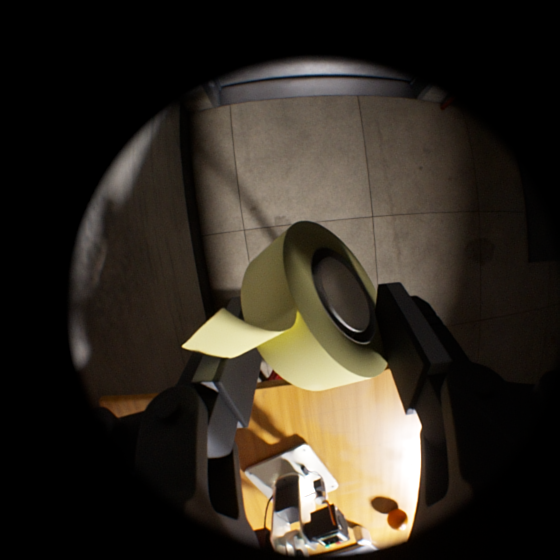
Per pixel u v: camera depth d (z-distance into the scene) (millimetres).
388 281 1080
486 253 1106
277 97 880
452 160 1003
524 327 1216
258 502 393
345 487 404
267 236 990
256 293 57
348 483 402
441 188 1023
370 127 943
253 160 925
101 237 401
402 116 944
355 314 83
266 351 58
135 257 518
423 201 1027
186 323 750
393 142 965
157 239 624
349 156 960
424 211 1036
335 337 55
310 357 53
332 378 58
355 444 385
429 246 1069
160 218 645
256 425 360
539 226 1106
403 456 403
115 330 427
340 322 62
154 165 610
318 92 891
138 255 531
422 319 56
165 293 643
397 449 398
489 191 1048
